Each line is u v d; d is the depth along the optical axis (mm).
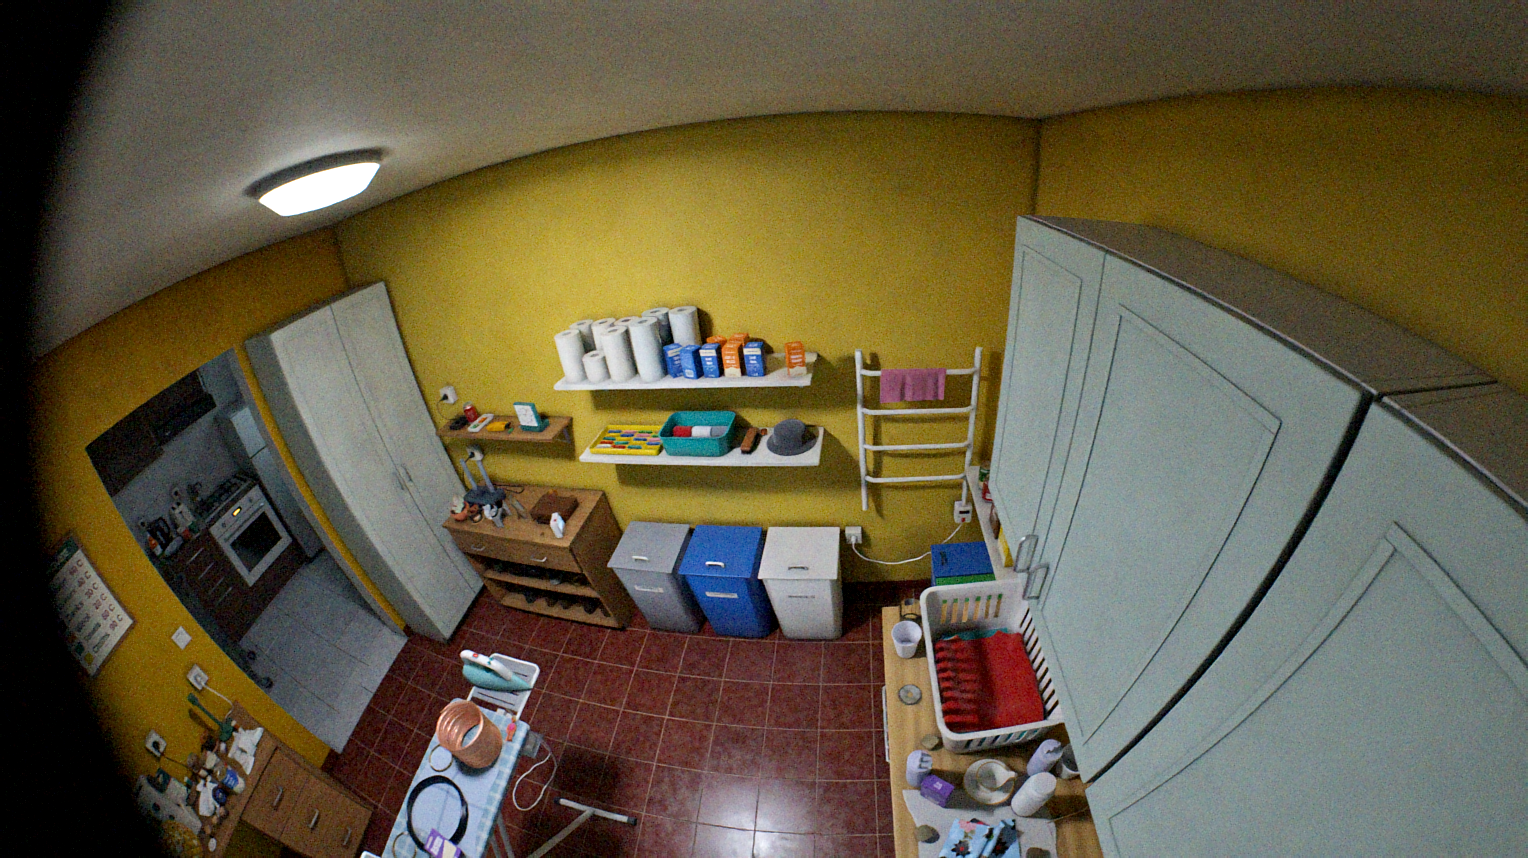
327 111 231
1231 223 660
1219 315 351
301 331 957
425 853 389
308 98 178
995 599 1321
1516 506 95
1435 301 301
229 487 1053
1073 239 656
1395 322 362
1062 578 704
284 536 1473
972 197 1627
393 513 1470
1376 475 190
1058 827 772
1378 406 192
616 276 1649
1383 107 317
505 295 1621
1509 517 96
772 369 1709
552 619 2066
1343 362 246
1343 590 202
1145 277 470
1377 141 342
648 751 1514
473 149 883
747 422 1989
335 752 739
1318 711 192
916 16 461
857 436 2056
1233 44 374
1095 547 594
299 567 1590
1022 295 914
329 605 1495
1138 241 669
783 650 2136
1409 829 81
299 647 1101
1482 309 240
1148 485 471
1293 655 230
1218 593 334
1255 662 270
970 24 484
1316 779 169
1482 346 243
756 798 1406
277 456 968
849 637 2237
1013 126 1513
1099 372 595
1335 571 212
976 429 2081
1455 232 261
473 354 1723
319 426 1057
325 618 1396
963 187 1608
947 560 2178
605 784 1311
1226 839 225
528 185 1431
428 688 1389
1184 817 291
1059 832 759
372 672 1287
